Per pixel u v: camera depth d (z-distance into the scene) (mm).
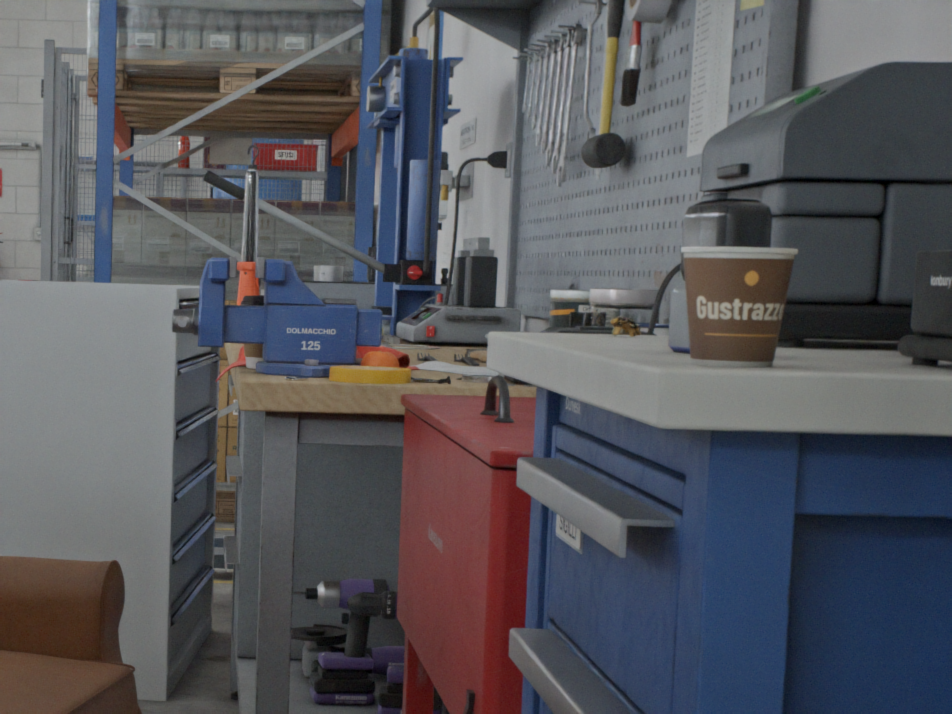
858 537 1000
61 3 13627
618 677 1156
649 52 3103
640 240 3116
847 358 1097
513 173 4329
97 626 2540
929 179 1237
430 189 4431
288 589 2487
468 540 1770
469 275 3839
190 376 4767
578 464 1297
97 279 7323
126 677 2462
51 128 9283
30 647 2568
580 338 1353
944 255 987
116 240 8356
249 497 3918
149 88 8327
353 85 7381
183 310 2612
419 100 4584
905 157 1235
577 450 1300
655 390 923
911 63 1229
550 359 1202
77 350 4351
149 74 7730
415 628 2179
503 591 1641
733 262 939
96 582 2544
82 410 4363
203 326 2576
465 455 1806
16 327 4364
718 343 950
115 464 4366
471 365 2981
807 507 960
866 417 917
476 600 1709
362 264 7309
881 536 1000
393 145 5043
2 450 4399
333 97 7394
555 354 1186
